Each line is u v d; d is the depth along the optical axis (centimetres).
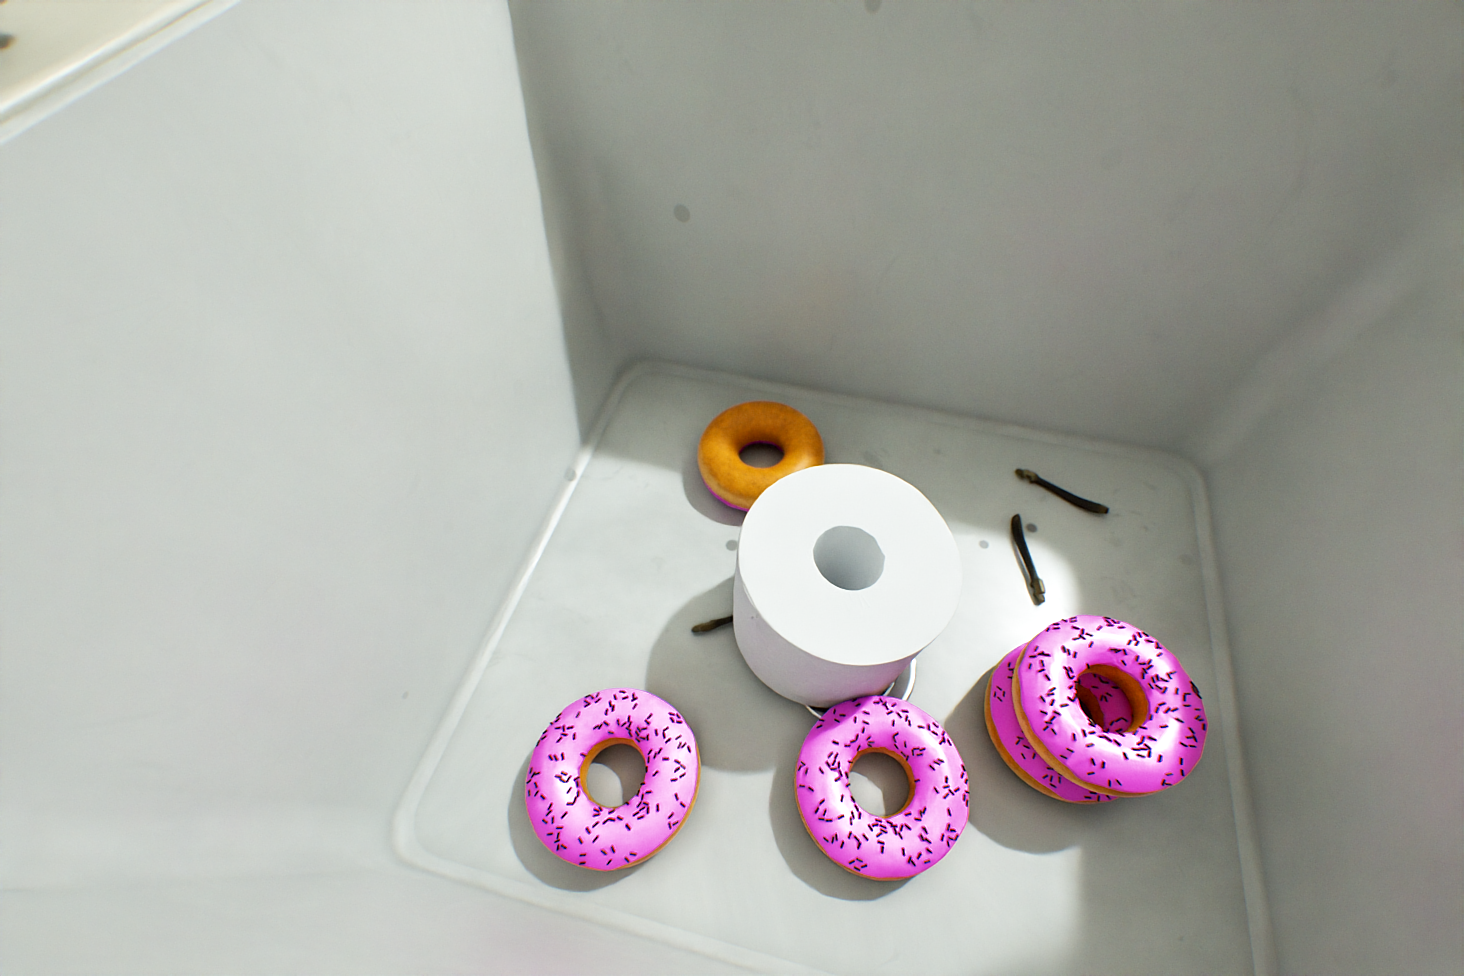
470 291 34.1
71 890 18.5
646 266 46.8
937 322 44.7
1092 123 32.5
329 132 24.7
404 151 28.3
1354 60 28.2
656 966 27.7
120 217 18.8
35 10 20.2
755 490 44.4
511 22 33.4
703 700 39.7
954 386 49.2
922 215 38.6
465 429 35.8
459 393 34.8
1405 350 33.3
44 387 17.9
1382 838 28.3
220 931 18.5
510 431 40.0
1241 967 32.5
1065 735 31.8
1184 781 37.3
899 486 36.8
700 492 48.1
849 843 32.5
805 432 46.6
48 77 18.1
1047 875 34.7
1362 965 27.9
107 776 21.2
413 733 36.1
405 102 27.9
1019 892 34.3
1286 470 39.8
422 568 34.4
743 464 45.5
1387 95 28.9
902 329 46.0
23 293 17.1
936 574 33.9
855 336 47.5
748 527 34.2
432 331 32.0
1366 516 33.2
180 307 20.8
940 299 43.2
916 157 35.9
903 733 35.4
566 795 33.7
